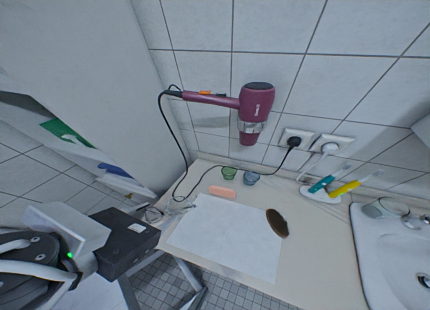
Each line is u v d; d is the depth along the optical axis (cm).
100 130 33.8
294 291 36.5
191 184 61.9
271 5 24.4
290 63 30.2
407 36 22.6
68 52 24.7
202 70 37.2
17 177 50.2
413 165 41.0
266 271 39.5
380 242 52.7
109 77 31.5
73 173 64.9
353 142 40.8
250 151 58.7
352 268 39.9
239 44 30.2
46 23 21.7
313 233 46.8
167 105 49.9
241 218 50.6
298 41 27.0
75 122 29.1
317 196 55.5
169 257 108.1
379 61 25.9
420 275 47.0
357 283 37.6
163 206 54.3
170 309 88.0
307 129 42.0
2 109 39.9
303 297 35.7
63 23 23.1
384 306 33.4
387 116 32.8
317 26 24.7
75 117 28.8
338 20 23.5
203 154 69.5
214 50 32.6
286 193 58.2
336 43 25.7
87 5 24.7
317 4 22.8
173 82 42.9
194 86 41.8
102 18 27.0
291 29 26.0
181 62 37.2
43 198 58.7
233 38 29.7
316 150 45.5
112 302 33.4
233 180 63.4
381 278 37.2
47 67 23.3
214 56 33.6
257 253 42.7
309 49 27.5
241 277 38.6
